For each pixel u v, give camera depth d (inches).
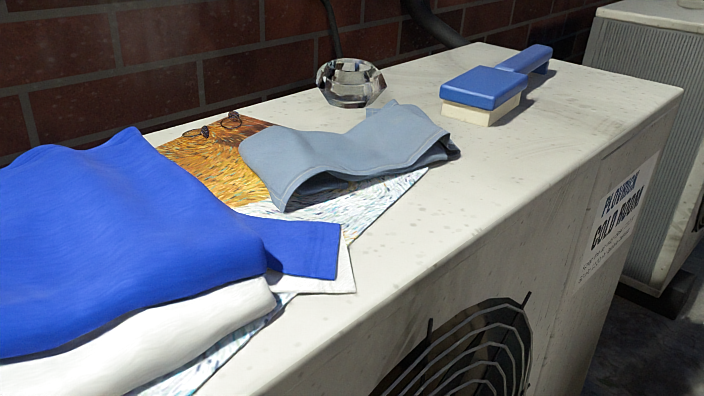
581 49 72.37
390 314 13.34
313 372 11.68
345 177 17.03
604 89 27.68
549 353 27.33
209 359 10.86
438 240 15.09
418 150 18.62
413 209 16.46
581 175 21.02
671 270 52.96
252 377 10.63
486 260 16.92
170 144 19.25
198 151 18.90
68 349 10.41
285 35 34.88
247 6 32.05
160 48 29.02
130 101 28.84
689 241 55.25
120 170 15.66
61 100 26.31
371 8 39.88
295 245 14.06
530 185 18.23
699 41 43.80
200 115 32.30
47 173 14.63
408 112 20.42
